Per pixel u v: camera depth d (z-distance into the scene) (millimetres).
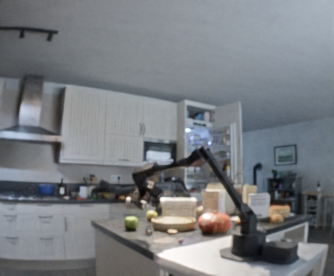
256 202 1628
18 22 1860
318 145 5567
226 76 3410
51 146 3500
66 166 3600
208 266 749
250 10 1885
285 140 6418
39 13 1812
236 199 892
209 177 4345
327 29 1889
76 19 2021
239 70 3185
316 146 5615
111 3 1838
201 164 1037
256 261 760
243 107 4919
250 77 3396
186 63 3042
